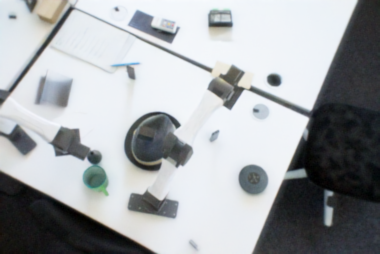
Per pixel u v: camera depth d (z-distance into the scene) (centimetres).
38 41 179.2
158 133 157.3
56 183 159.6
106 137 167.0
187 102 173.9
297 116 173.1
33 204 149.4
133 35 186.5
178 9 190.0
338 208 231.9
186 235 153.9
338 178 187.4
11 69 173.9
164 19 184.1
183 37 184.6
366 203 233.5
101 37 183.3
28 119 127.8
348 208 232.1
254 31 186.9
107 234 160.2
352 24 277.0
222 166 164.0
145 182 160.7
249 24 188.2
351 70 264.4
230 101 142.7
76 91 174.1
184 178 161.8
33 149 164.3
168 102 173.6
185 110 172.5
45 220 146.3
